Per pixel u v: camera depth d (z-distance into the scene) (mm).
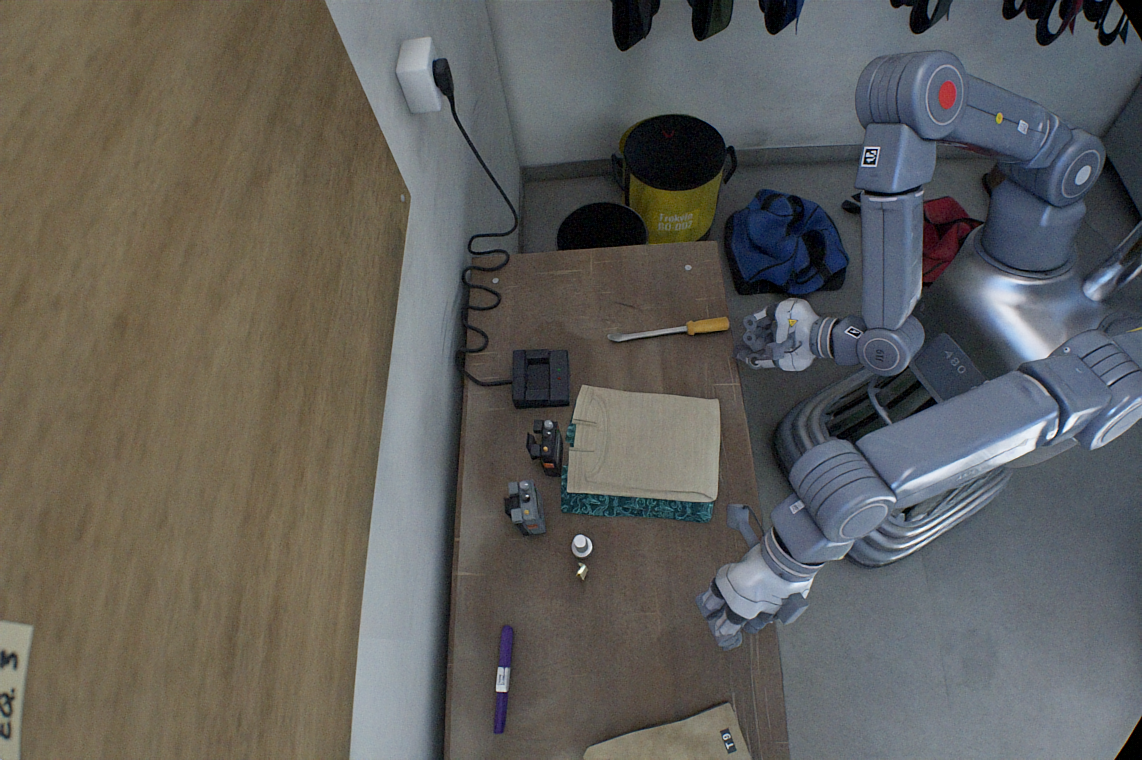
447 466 956
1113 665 1278
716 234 1986
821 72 1734
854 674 1378
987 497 1390
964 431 479
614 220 1815
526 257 1112
